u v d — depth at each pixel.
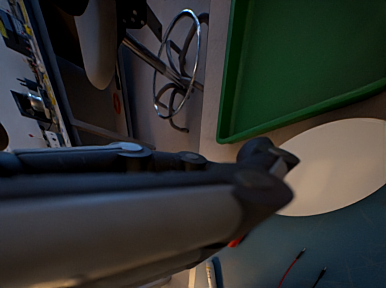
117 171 0.062
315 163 0.107
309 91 0.111
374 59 0.087
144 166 0.067
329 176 0.105
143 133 1.537
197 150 1.082
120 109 1.389
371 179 0.094
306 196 0.117
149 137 1.480
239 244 0.208
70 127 1.004
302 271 0.157
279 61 0.117
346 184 0.101
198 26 0.631
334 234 0.128
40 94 0.963
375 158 0.090
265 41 0.120
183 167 0.073
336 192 0.106
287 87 0.119
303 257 0.152
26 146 1.290
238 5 0.115
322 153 0.103
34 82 1.074
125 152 0.061
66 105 0.950
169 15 0.902
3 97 1.116
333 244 0.131
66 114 0.967
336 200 0.107
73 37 0.984
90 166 0.054
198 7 0.769
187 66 0.924
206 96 0.175
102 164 0.056
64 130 0.995
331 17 0.093
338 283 0.137
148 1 0.979
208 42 0.154
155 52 1.074
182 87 0.882
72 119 0.987
